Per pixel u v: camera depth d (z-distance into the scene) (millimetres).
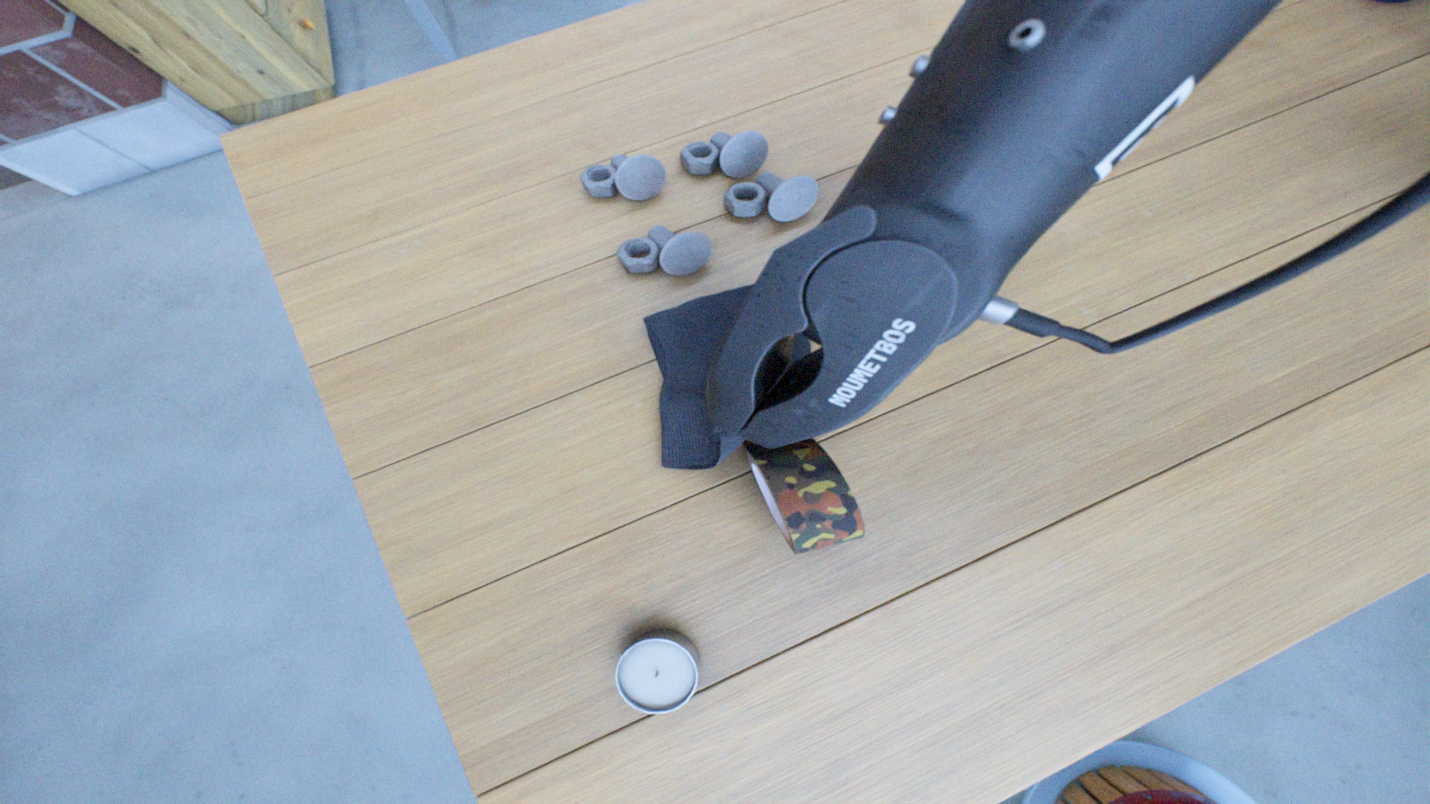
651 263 290
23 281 1316
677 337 273
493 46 1596
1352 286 271
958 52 110
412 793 821
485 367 283
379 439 269
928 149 117
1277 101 327
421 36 1639
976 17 106
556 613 229
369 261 319
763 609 225
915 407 258
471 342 290
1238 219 292
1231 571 220
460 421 270
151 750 868
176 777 849
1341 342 259
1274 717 794
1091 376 259
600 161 342
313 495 1035
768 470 192
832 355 147
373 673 895
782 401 171
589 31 399
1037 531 232
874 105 347
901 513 238
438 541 245
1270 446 240
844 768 200
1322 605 213
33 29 1079
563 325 291
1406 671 807
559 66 384
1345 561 219
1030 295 281
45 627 961
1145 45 93
